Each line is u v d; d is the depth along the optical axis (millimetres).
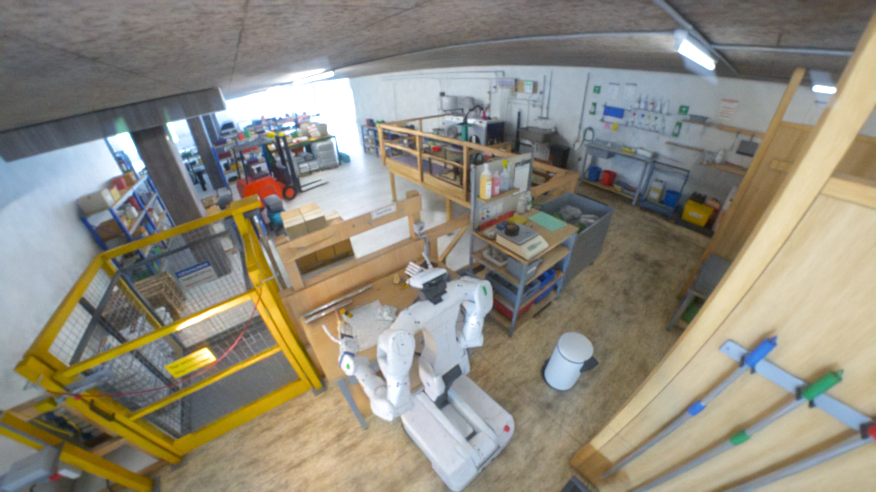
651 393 925
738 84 2997
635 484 1121
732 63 1657
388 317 1644
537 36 1453
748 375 624
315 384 2040
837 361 447
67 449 1004
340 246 5710
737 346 627
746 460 672
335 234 1656
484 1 789
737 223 1981
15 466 811
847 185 372
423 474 1564
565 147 5696
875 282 370
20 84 757
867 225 362
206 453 1617
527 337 2445
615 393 1894
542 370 2137
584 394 1926
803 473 540
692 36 942
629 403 1028
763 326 568
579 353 1772
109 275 1716
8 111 1194
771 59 1224
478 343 1319
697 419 789
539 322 2579
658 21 846
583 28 1142
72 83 980
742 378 640
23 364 847
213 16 632
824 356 467
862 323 399
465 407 1554
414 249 2117
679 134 3899
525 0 761
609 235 3798
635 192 4772
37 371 886
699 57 1176
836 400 454
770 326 554
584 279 3041
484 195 2139
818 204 419
